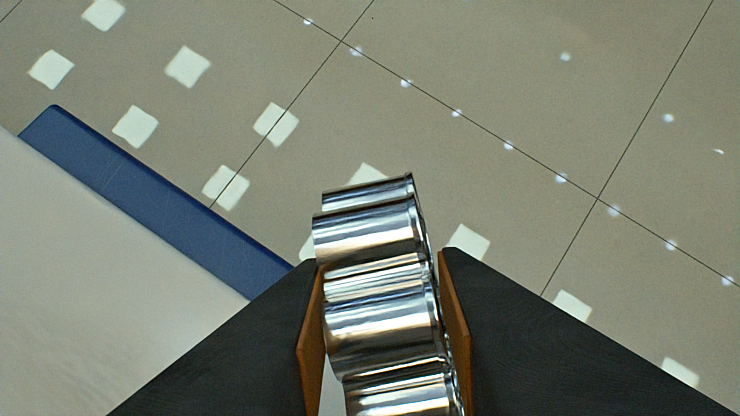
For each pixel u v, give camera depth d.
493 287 0.130
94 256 0.318
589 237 1.204
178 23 1.311
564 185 1.234
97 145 0.373
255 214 1.196
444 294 0.148
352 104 1.270
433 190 1.222
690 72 1.317
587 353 0.099
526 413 0.084
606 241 1.203
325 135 1.248
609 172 1.245
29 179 0.329
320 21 1.323
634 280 1.182
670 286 1.181
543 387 0.090
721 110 1.293
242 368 0.104
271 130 1.247
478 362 0.104
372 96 1.276
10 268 0.315
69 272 0.315
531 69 1.306
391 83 1.286
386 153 1.241
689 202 1.232
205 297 0.314
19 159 0.332
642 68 1.316
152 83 1.269
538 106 1.282
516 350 0.102
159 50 1.291
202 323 0.310
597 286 1.177
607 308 1.165
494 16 1.341
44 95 1.254
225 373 0.103
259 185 1.213
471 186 1.227
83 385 0.300
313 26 1.319
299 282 0.144
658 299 1.173
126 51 1.288
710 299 1.177
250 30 1.312
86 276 0.315
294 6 1.332
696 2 1.369
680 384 0.088
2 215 0.323
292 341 0.115
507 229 1.204
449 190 1.223
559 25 1.340
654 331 1.156
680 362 1.141
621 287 1.178
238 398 0.094
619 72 1.311
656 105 1.292
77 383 0.300
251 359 0.107
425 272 0.145
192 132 1.241
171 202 0.364
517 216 1.212
